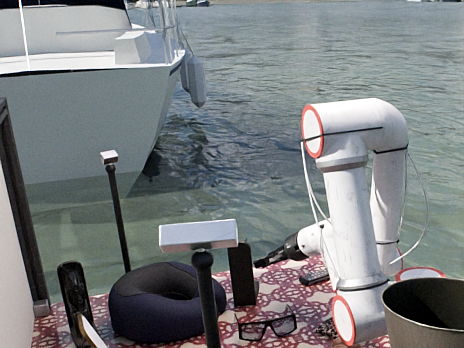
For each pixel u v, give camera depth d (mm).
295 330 1665
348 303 1365
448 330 1067
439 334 1079
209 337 807
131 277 1702
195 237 754
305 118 1377
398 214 1551
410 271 1500
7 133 1617
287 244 1658
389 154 1450
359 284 1364
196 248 768
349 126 1337
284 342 1608
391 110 1395
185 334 1611
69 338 1638
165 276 1762
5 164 1636
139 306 1574
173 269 1773
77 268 1635
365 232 1373
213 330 805
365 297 1366
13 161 1642
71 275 1590
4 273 1420
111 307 1617
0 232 1459
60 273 1614
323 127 1310
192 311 1615
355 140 1346
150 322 1575
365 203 1376
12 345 1360
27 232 1709
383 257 1594
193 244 754
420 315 1283
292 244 1647
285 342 1608
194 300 1657
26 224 1702
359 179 1366
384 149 1444
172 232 753
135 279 1702
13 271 1542
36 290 1767
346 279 1384
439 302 1279
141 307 1573
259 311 1769
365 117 1355
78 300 1619
